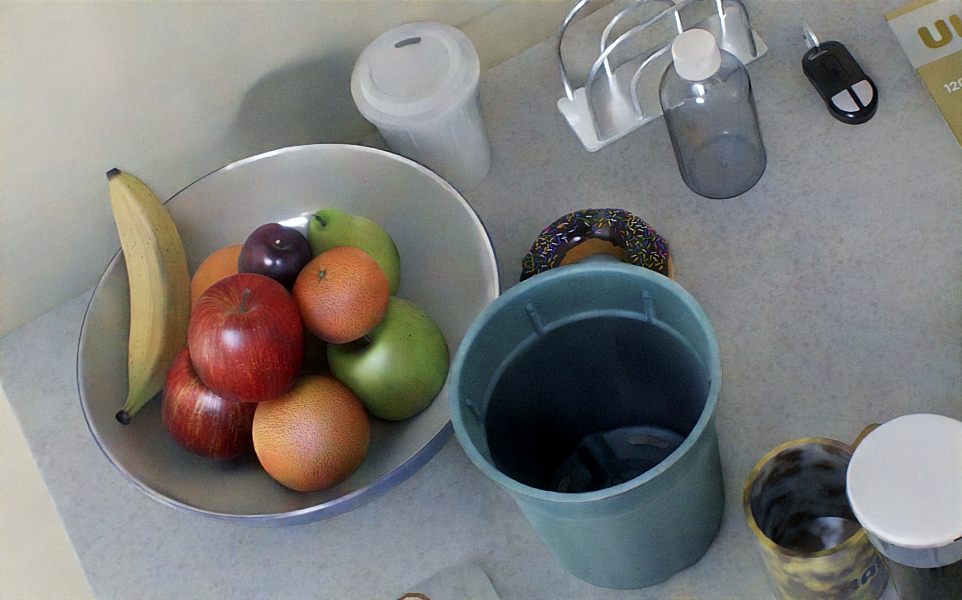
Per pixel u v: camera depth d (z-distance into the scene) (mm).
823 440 1415
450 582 1518
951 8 1686
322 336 1533
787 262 1605
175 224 1643
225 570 1575
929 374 1533
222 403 1541
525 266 1617
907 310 1563
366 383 1537
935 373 1532
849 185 1628
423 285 1621
